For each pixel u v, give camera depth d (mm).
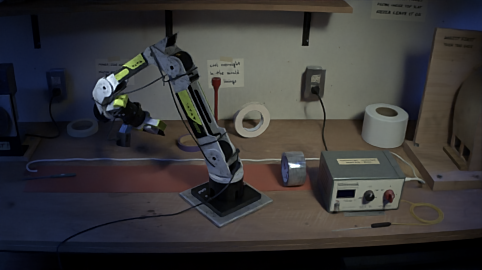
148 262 1627
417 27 1709
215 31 1663
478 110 1379
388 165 1334
